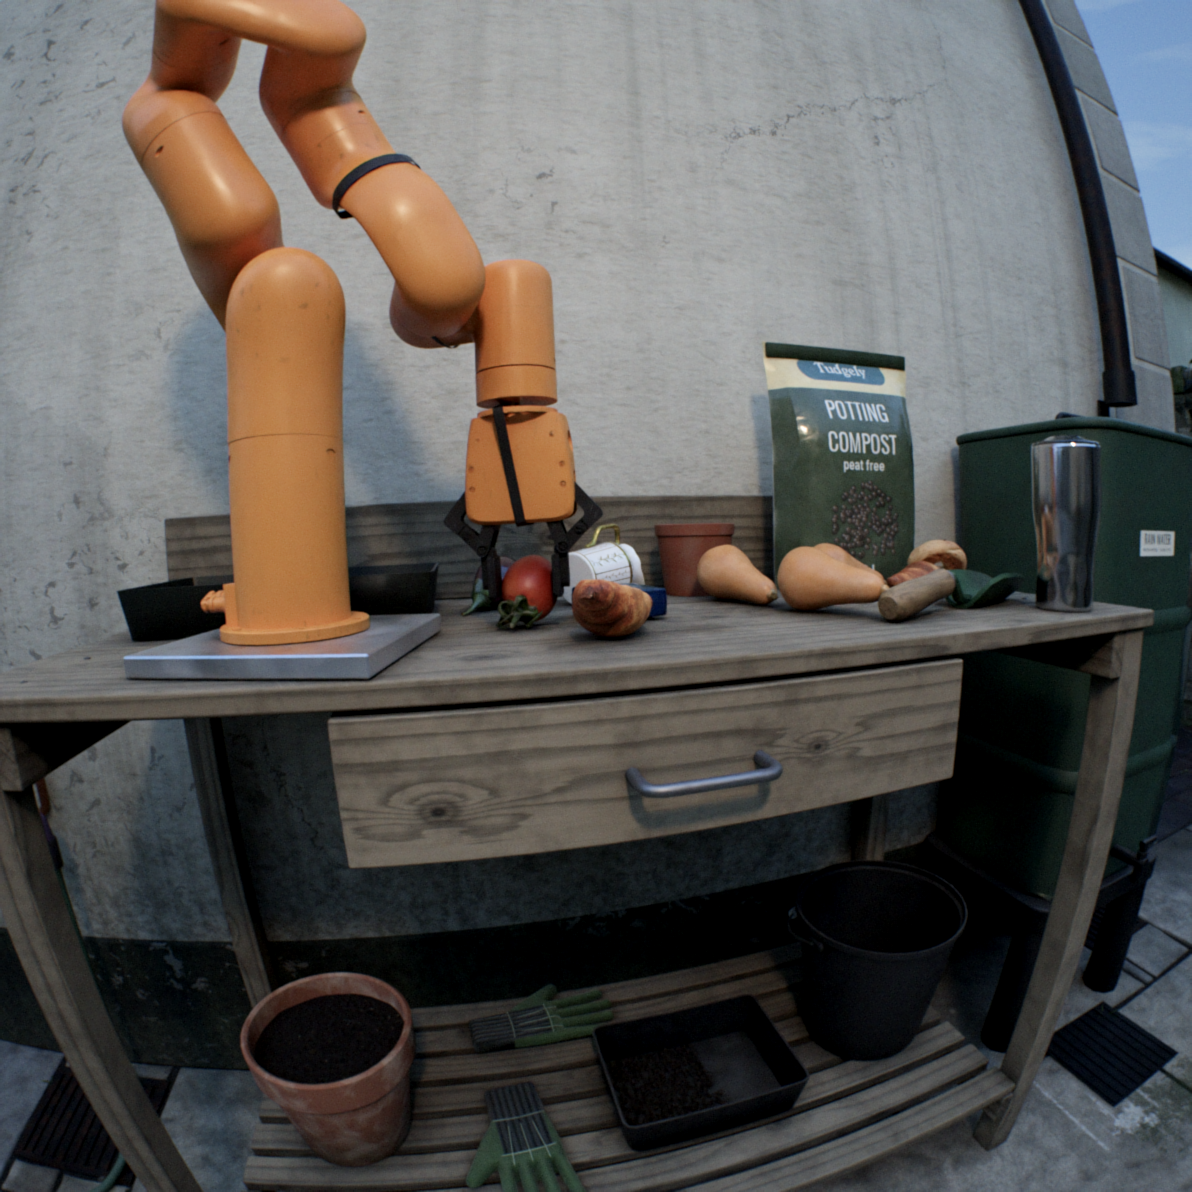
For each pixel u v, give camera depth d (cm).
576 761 43.1
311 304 42.2
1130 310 119.1
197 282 48.0
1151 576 80.3
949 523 110.4
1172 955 98.1
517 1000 96.8
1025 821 90.6
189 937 87.0
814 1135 64.9
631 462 95.2
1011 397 111.4
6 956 77.8
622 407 93.9
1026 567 89.8
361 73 77.6
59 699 34.4
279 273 40.4
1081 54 110.3
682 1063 80.9
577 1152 65.4
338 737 39.2
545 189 87.1
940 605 67.5
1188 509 81.7
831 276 99.4
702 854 105.9
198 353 78.6
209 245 40.4
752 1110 67.6
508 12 81.0
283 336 41.7
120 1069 39.9
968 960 116.6
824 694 47.0
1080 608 57.4
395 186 42.7
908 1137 61.4
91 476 76.6
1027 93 106.6
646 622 62.1
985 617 57.2
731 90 91.3
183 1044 87.7
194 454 80.3
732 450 98.7
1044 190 109.6
